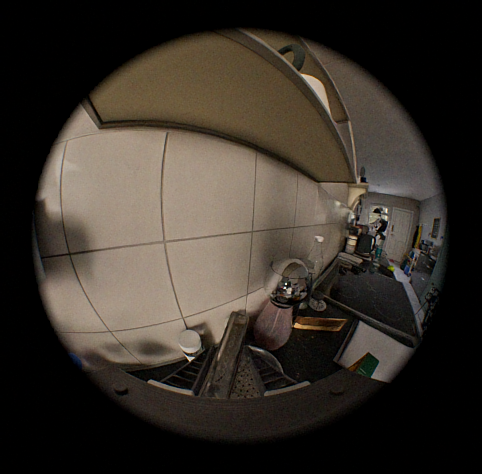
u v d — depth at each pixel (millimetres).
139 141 92
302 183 304
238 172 185
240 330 126
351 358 143
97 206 82
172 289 166
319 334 271
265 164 213
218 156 159
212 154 153
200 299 201
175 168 131
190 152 135
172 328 176
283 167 244
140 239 126
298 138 141
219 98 75
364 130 713
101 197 83
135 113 64
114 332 105
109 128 62
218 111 96
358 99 357
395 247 2417
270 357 167
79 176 55
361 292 402
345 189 758
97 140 55
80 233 71
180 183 141
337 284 503
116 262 109
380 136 622
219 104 84
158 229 138
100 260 94
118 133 70
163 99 60
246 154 184
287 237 312
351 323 272
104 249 97
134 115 66
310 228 393
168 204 139
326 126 93
